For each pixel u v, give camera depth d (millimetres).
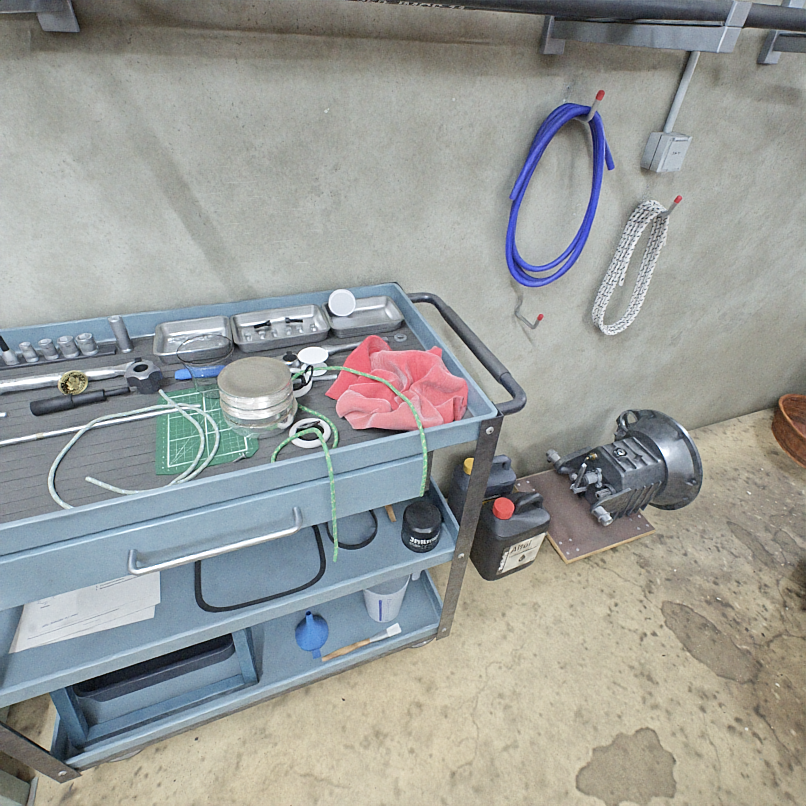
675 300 1376
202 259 829
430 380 700
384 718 1087
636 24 639
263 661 1027
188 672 994
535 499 1263
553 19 776
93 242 753
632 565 1434
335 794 977
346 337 874
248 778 991
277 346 827
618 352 1434
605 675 1184
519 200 932
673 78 937
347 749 1038
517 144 906
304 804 963
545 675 1177
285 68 702
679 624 1297
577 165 981
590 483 1407
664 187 1100
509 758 1040
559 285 1174
